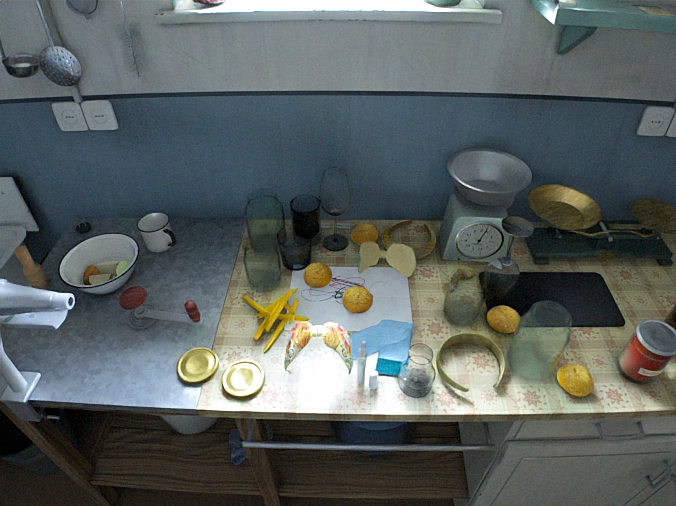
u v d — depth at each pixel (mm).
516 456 1063
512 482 1163
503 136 1200
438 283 1173
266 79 1114
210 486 1356
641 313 1088
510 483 1167
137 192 1350
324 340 875
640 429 976
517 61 1065
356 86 1121
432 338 1046
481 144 1218
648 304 1109
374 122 1185
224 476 1379
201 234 1323
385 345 1021
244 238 1309
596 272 1196
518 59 1062
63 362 997
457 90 1120
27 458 1439
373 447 927
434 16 978
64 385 953
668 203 1324
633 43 1020
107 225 1359
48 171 1303
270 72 1102
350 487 1355
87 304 1126
